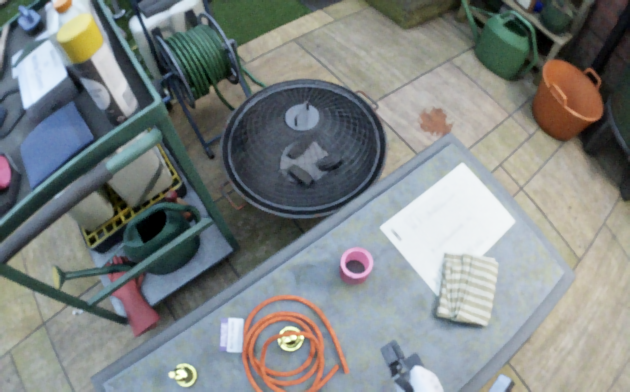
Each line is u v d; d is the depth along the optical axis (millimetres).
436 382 569
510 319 780
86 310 956
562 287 817
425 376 544
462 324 783
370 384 738
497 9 1907
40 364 1243
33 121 665
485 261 827
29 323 1319
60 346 1285
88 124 647
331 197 1280
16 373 1210
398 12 1920
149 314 1191
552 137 1659
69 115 627
